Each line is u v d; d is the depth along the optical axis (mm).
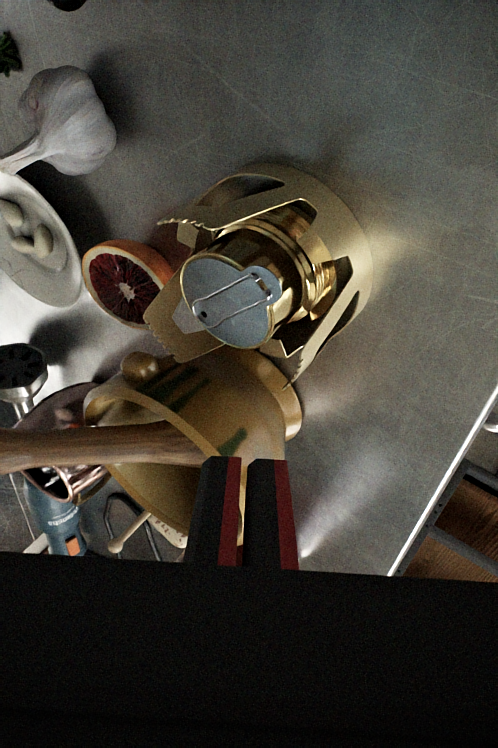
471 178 278
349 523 504
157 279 408
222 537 117
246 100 322
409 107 276
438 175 286
